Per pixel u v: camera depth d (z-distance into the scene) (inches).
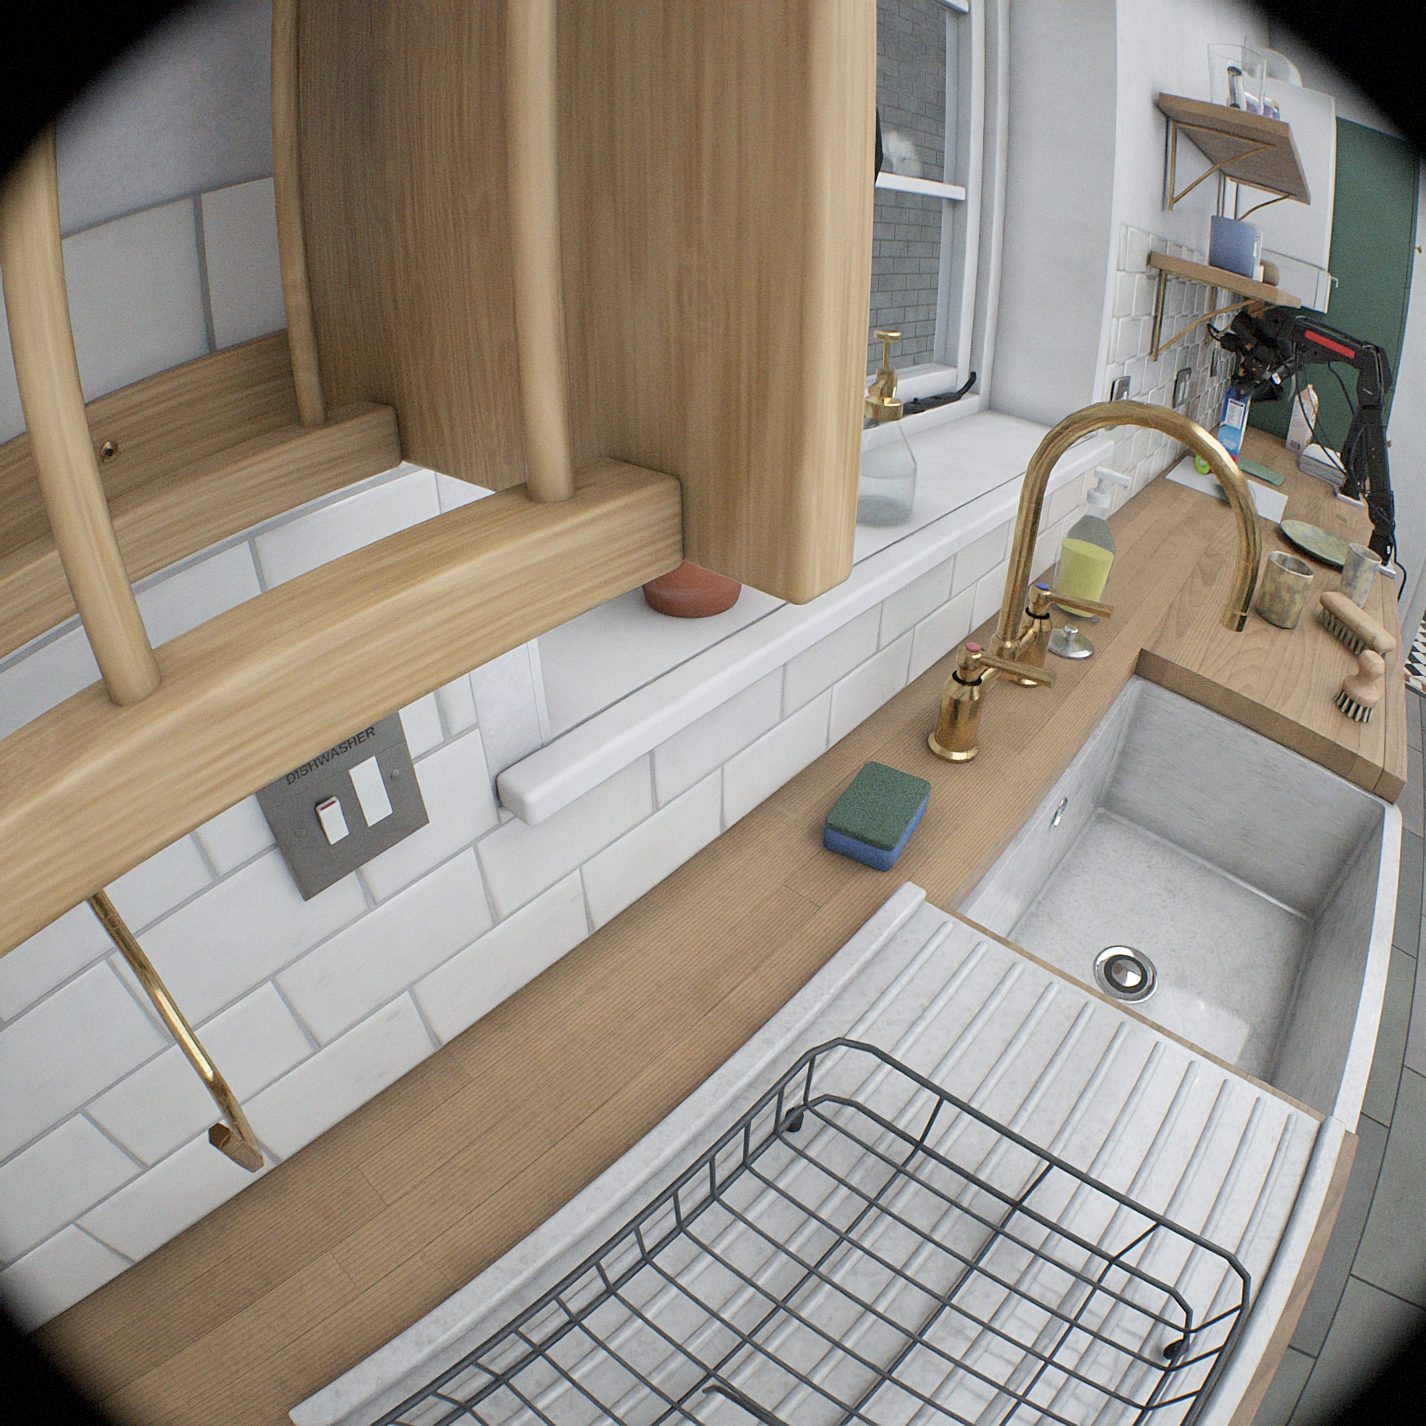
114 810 3.88
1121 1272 15.02
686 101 4.65
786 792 29.91
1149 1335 13.40
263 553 12.15
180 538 7.75
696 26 4.19
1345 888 32.51
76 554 3.45
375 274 8.33
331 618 4.79
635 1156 18.04
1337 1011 24.56
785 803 29.45
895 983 22.55
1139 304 42.25
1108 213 34.38
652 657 22.87
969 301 41.20
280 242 7.33
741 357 5.63
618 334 6.31
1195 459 64.77
